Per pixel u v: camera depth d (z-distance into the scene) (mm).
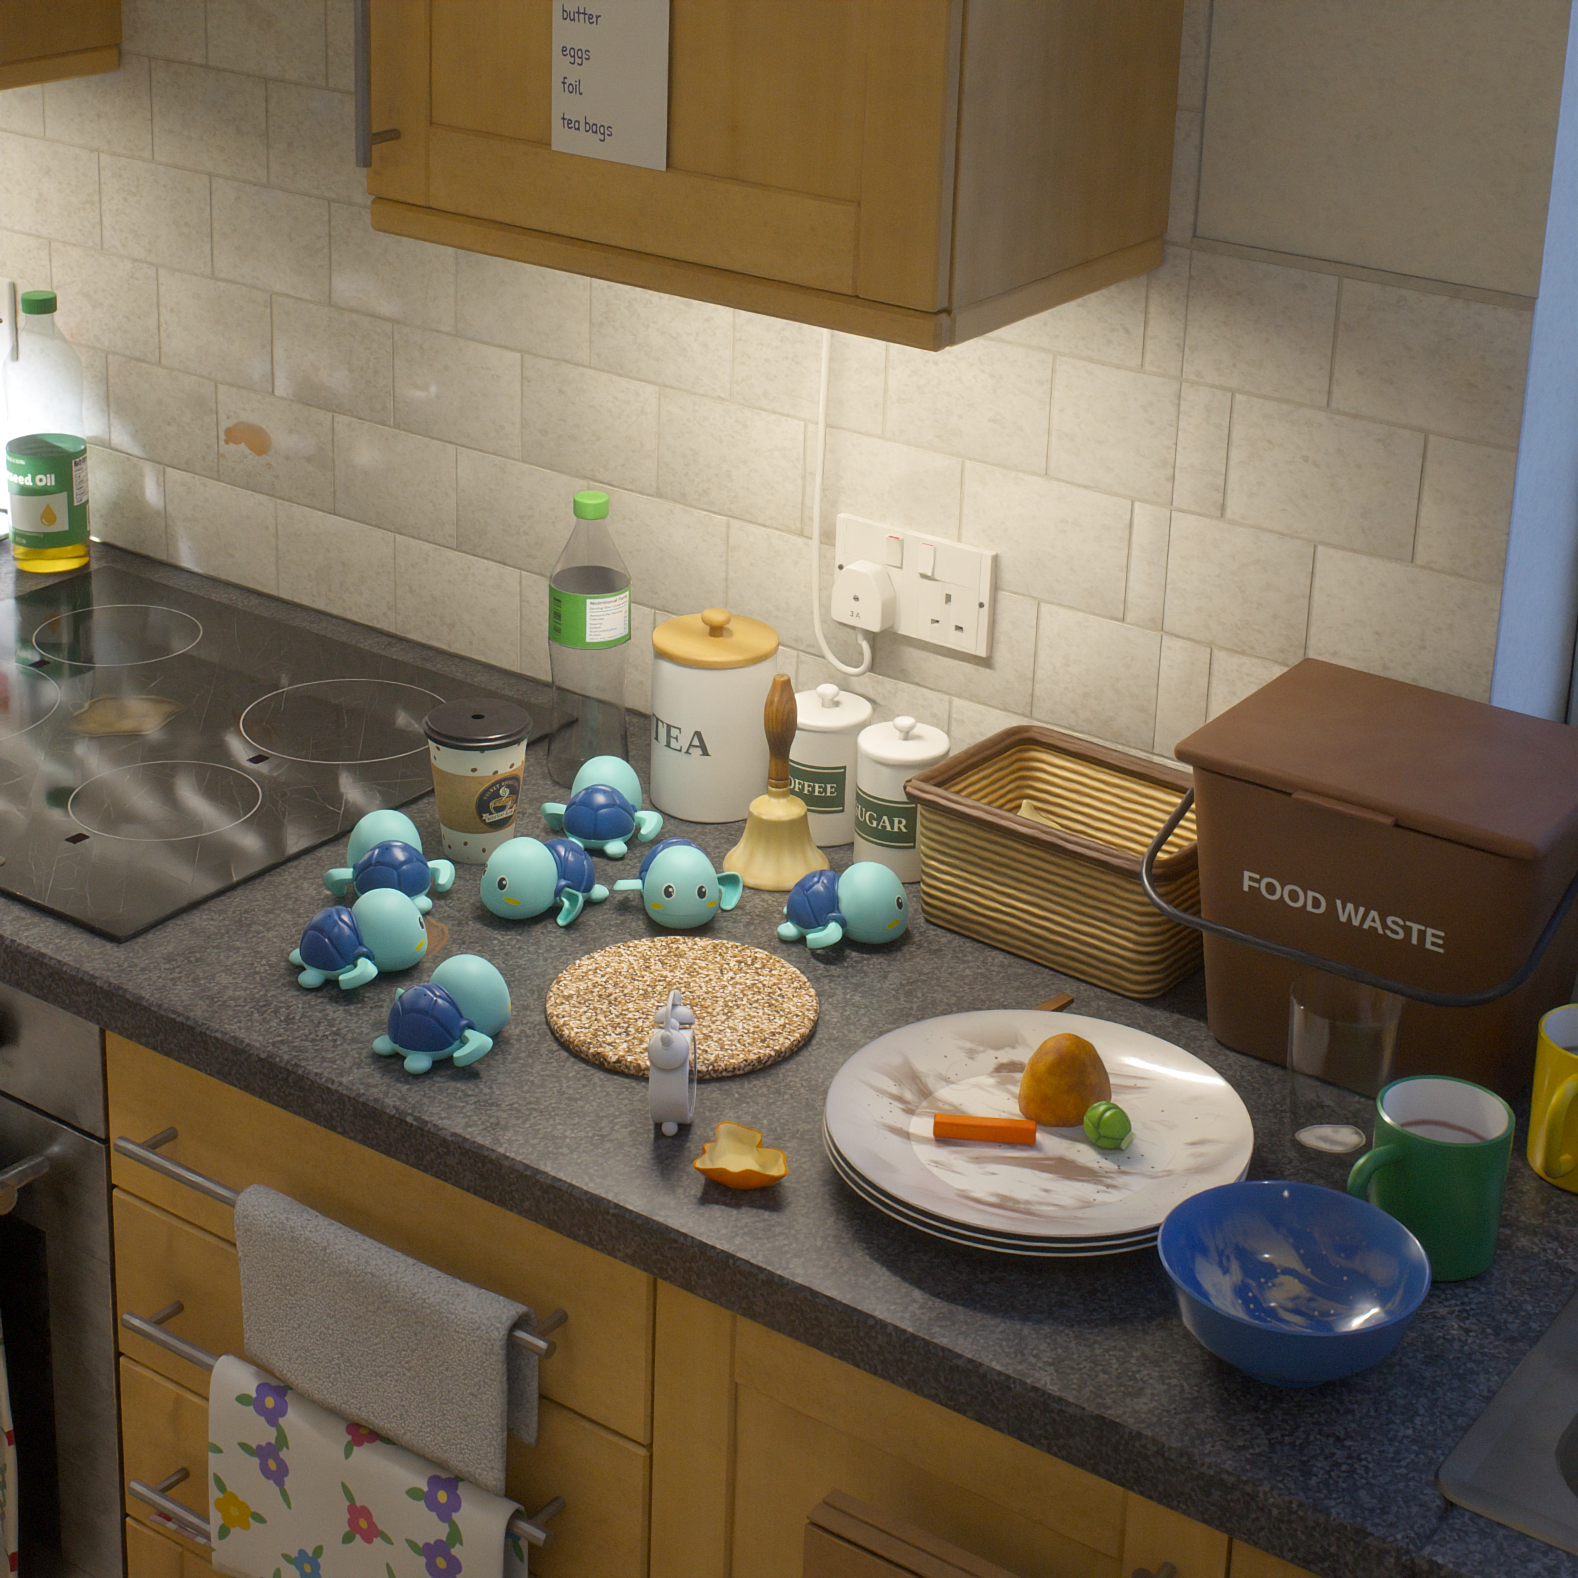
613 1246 1783
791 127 1890
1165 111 2058
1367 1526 1512
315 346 2635
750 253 1926
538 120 2014
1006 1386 1624
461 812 2201
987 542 2253
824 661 2375
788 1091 1912
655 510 2443
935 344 1863
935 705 2318
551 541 2520
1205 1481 1558
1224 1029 1980
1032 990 2056
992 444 2229
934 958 2098
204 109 2649
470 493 2564
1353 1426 1592
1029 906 2082
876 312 1883
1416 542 2041
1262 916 1929
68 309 2823
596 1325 1838
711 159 1934
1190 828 2152
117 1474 2183
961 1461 1684
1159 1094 1874
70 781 2323
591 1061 1938
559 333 2460
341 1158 1947
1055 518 2211
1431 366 2002
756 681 2278
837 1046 1971
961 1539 1705
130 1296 2122
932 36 1805
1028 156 1908
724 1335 1773
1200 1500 1562
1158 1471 1575
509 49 2014
